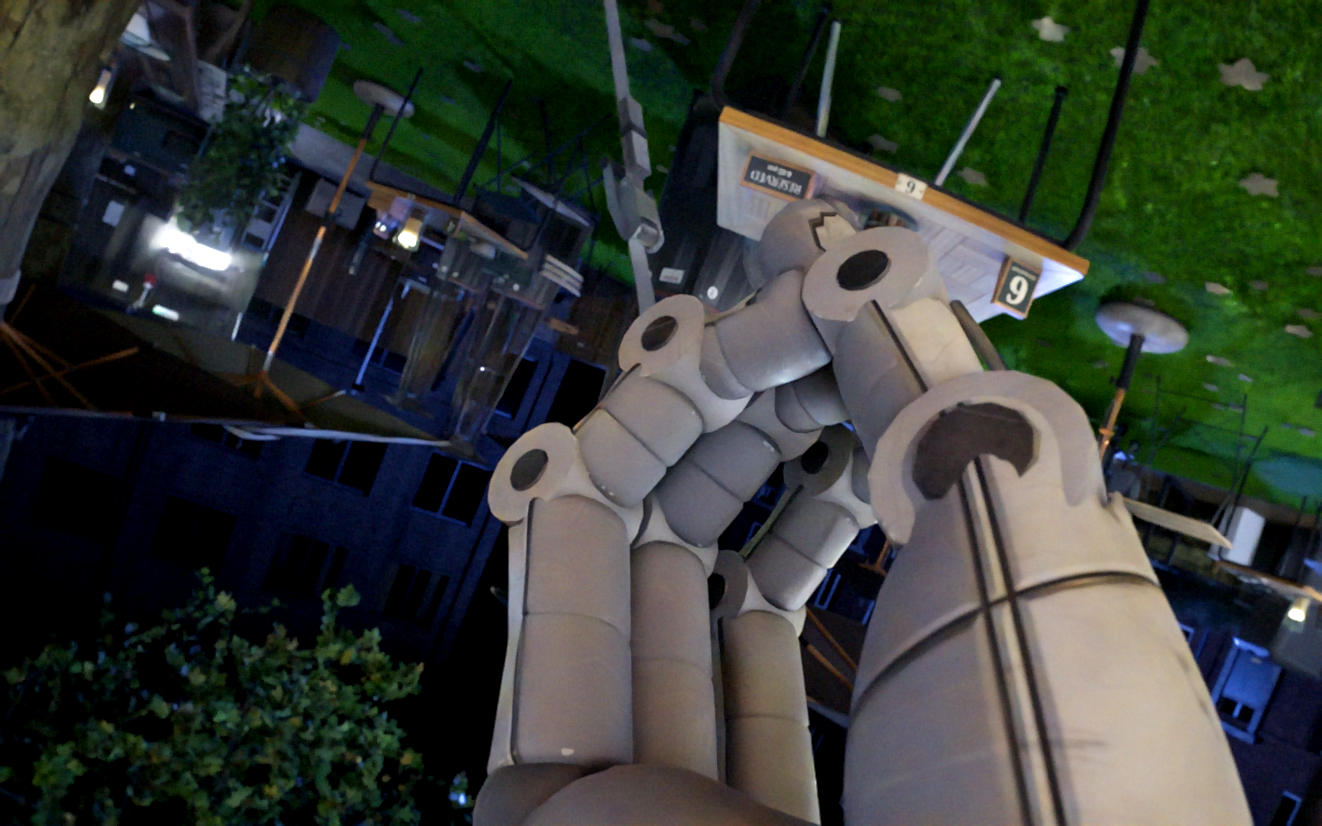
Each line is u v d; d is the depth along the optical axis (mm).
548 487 109
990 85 2023
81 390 2878
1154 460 5907
